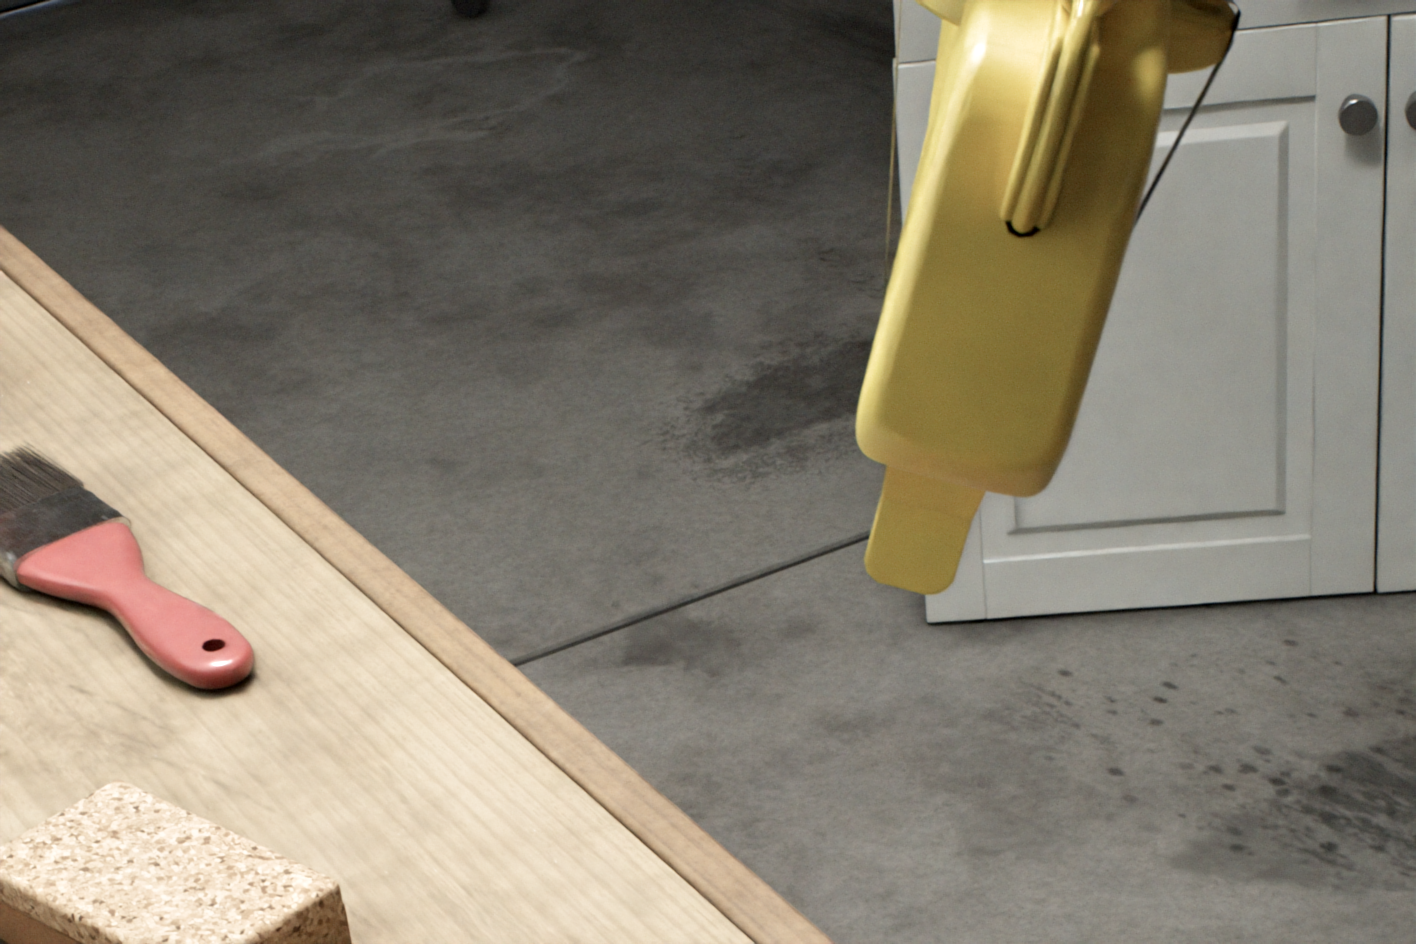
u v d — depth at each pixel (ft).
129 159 13.747
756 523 10.279
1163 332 9.001
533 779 3.612
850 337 11.314
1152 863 8.439
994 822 8.698
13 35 15.327
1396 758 8.684
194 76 14.498
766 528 10.242
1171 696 9.096
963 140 1.785
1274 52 8.538
